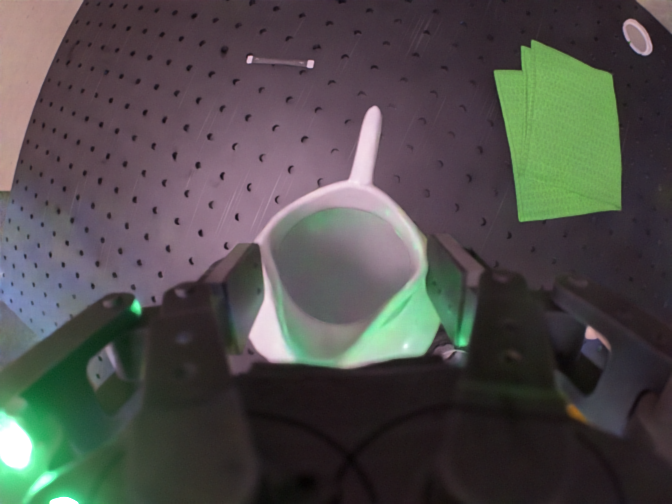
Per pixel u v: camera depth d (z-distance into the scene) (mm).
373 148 127
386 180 503
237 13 479
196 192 520
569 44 452
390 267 193
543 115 460
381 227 187
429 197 502
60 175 531
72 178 530
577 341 66
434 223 506
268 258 109
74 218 539
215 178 516
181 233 529
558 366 69
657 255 486
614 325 50
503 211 498
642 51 434
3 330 1426
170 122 508
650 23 420
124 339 66
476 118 483
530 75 457
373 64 482
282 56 487
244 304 95
